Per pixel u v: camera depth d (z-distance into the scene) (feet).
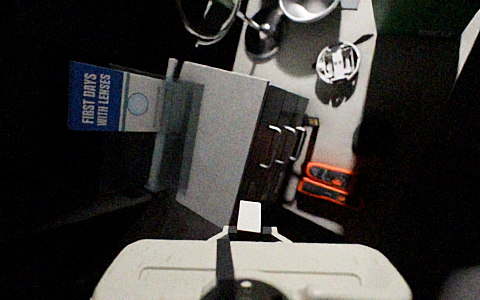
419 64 1.711
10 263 7.527
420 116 1.735
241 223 0.811
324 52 1.967
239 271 0.462
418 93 1.729
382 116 1.858
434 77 1.674
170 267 0.550
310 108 2.140
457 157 3.543
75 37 5.283
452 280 3.704
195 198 1.742
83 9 5.226
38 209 5.512
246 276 0.448
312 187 2.105
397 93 1.794
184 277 0.526
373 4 1.382
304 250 0.609
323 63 1.966
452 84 1.628
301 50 2.135
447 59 1.630
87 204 6.170
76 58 6.213
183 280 0.516
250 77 1.421
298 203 2.279
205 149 1.651
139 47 6.733
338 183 1.994
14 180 6.489
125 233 8.253
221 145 1.577
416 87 1.731
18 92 6.283
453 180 3.590
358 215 2.012
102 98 1.247
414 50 1.718
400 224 3.961
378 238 1.949
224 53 5.503
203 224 6.320
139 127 1.458
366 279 0.501
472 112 2.341
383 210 1.912
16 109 6.368
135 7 6.092
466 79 2.341
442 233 3.716
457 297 3.690
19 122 6.512
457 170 3.556
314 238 4.745
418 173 3.806
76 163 6.938
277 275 0.530
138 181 7.614
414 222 3.893
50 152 7.368
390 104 1.823
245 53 2.430
